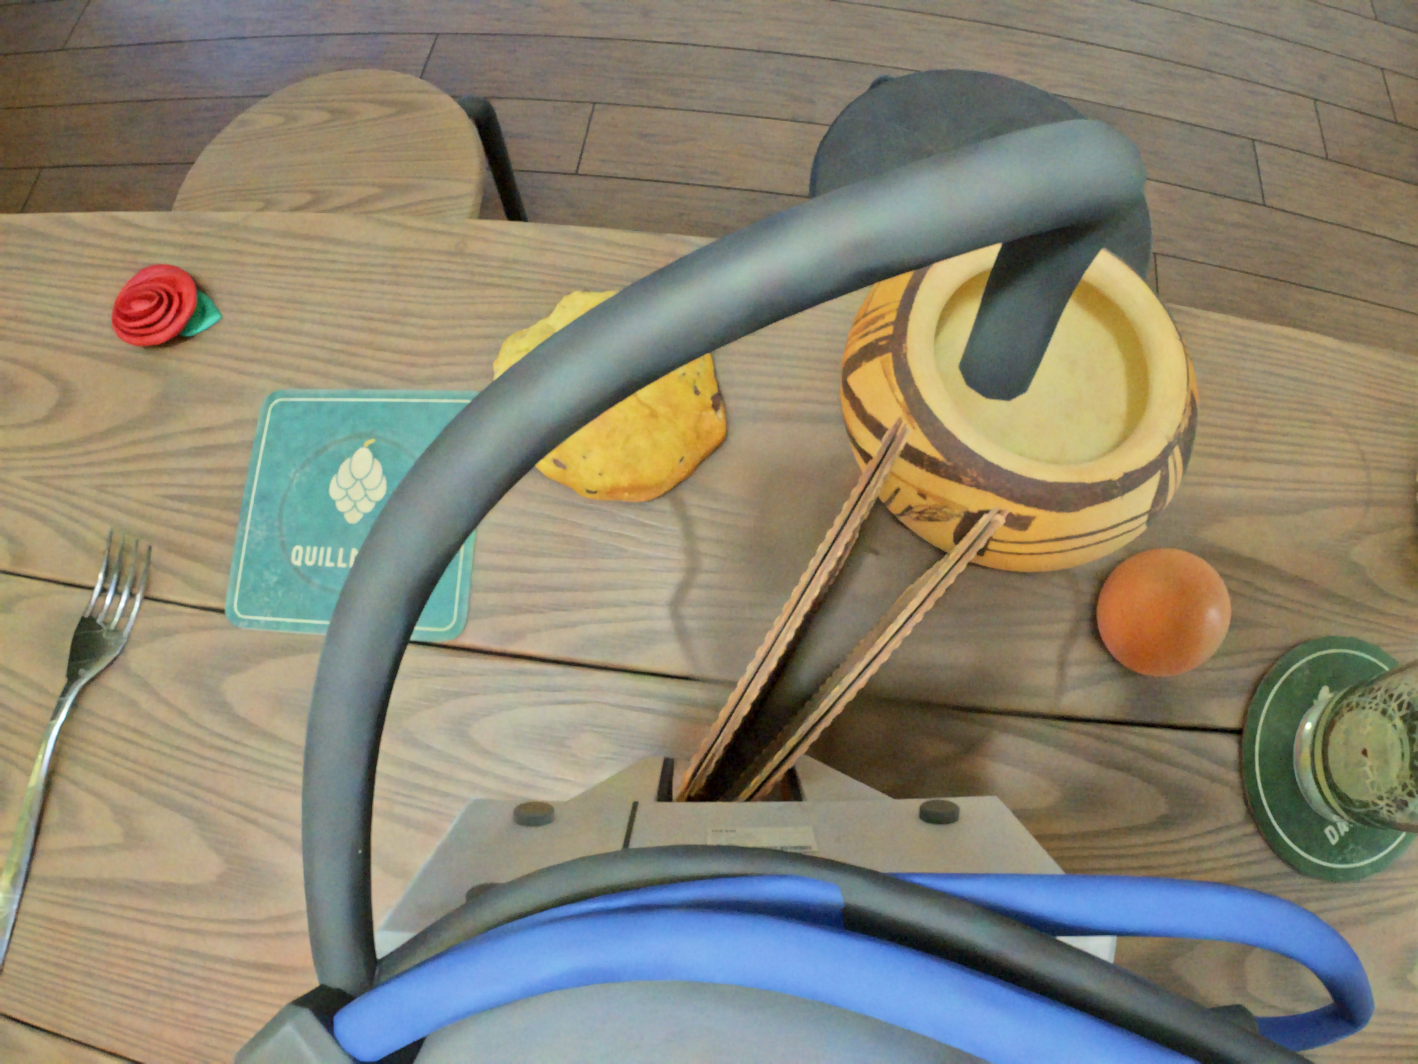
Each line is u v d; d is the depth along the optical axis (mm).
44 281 355
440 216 708
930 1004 53
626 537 326
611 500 327
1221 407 344
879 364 272
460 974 64
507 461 58
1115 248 709
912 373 263
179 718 305
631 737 308
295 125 736
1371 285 1231
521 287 353
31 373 343
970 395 334
